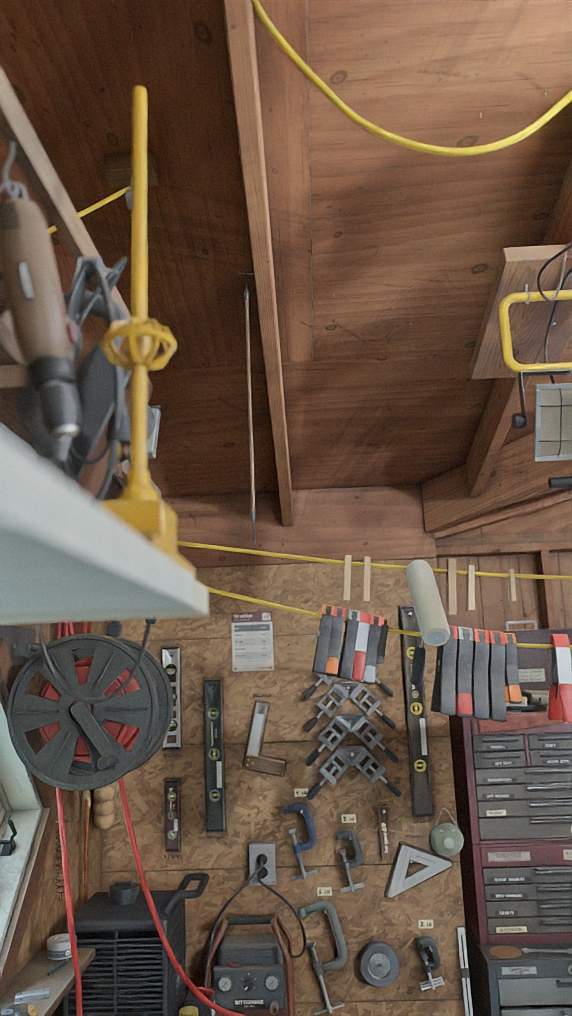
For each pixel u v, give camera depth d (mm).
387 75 1387
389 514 2841
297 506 2861
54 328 820
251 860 2583
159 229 1702
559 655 1702
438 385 2279
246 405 2350
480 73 1388
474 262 1821
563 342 1825
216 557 2835
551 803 2760
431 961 2505
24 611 774
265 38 1320
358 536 2829
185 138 1494
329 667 1664
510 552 3514
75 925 2056
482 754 2836
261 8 1168
